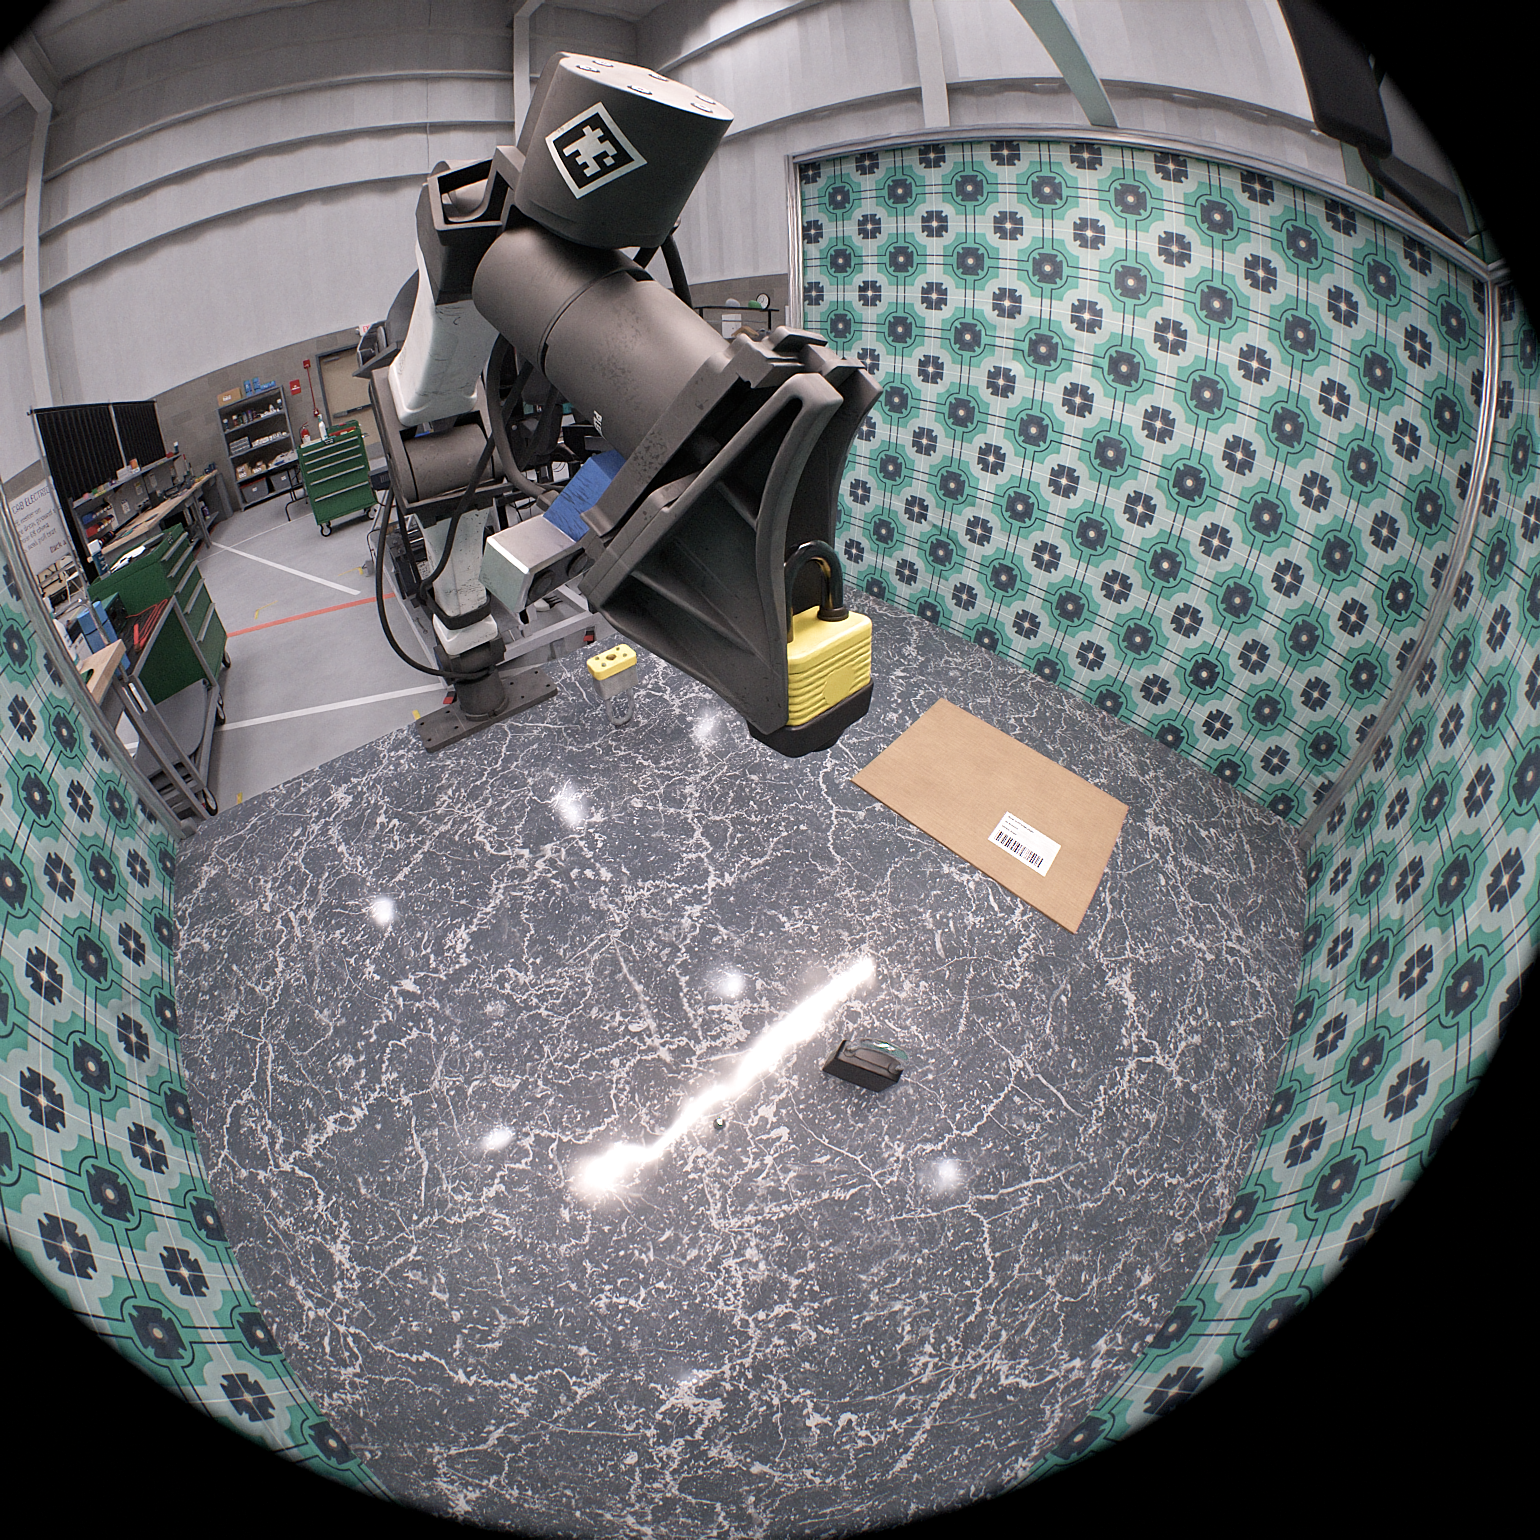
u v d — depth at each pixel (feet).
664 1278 0.531
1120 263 1.137
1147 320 1.172
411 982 1.165
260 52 7.748
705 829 1.657
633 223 0.406
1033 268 1.439
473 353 0.887
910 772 1.783
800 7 12.266
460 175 0.431
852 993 1.141
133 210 9.058
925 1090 0.875
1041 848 1.416
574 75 0.257
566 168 0.340
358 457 13.708
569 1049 1.045
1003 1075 0.852
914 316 1.991
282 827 1.601
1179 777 1.534
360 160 16.485
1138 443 1.433
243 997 0.990
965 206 1.500
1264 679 1.216
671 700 2.230
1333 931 0.570
